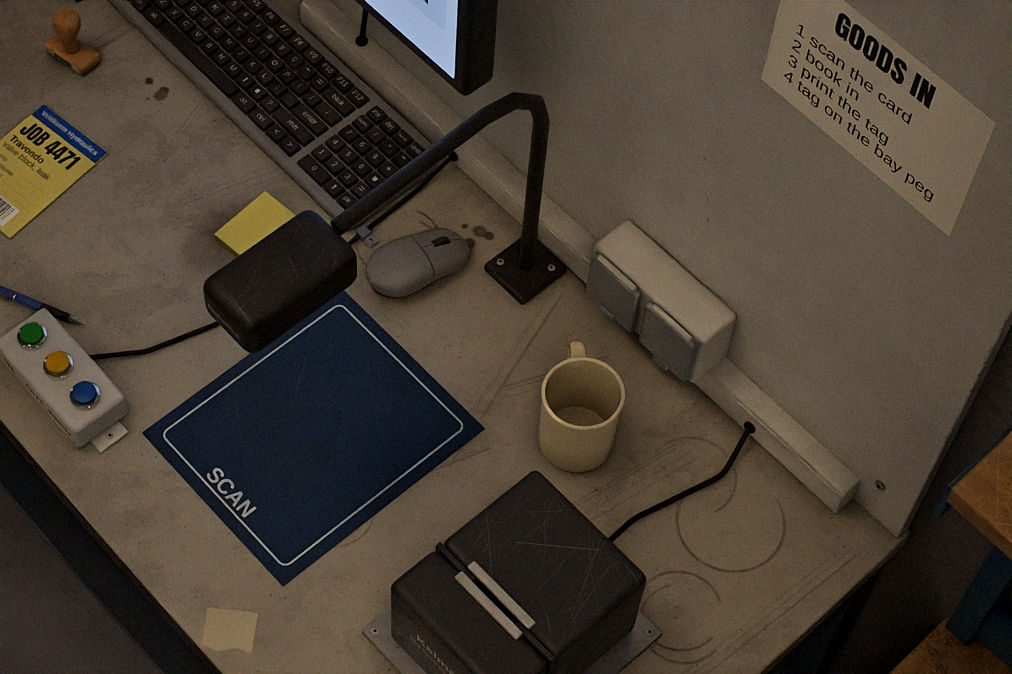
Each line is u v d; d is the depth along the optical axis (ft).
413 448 6.320
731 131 5.603
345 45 7.021
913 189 5.092
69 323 6.493
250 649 5.926
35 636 9.084
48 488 8.700
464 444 6.341
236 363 6.451
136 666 9.041
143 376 6.404
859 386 5.883
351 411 6.378
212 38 7.101
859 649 7.167
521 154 6.683
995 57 4.534
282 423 6.340
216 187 6.816
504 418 6.402
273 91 6.963
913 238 5.223
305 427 6.337
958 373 5.432
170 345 6.472
